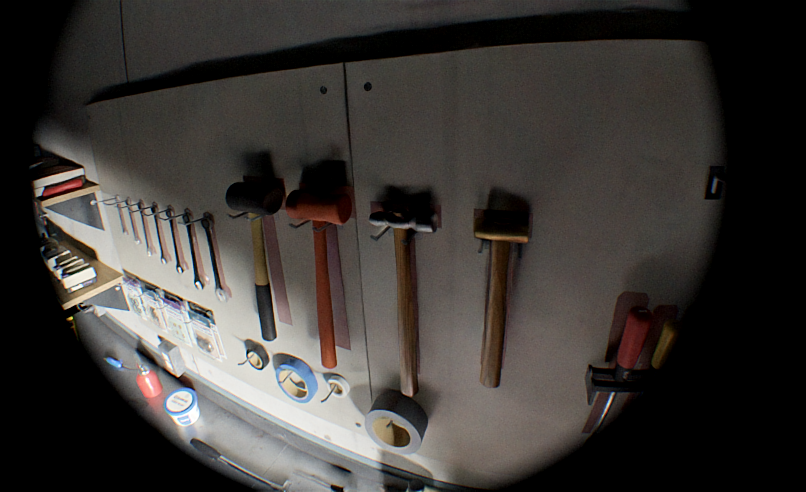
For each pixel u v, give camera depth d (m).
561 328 0.415
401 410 0.519
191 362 0.969
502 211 0.417
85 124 0.941
